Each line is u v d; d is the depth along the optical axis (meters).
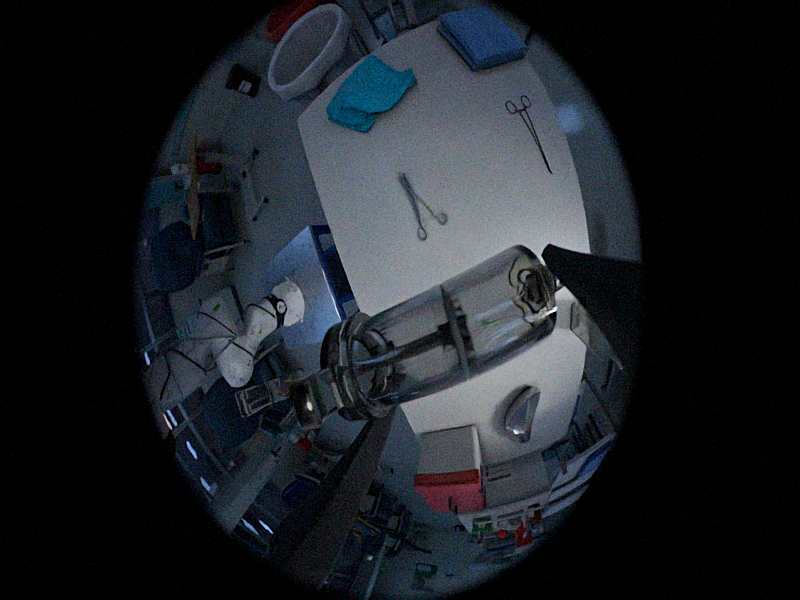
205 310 0.293
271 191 1.359
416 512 2.672
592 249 0.671
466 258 0.359
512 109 0.226
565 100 0.439
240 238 1.718
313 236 0.551
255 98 1.105
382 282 0.436
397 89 0.264
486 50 0.168
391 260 0.413
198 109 0.688
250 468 1.426
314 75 0.309
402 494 2.384
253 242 1.632
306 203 1.274
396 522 2.259
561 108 0.484
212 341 0.291
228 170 1.519
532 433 0.417
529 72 0.169
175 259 0.986
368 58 0.263
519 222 0.298
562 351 0.323
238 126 1.279
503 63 0.185
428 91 0.272
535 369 0.364
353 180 0.385
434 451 0.464
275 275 0.657
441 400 0.485
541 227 0.281
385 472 2.183
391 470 2.040
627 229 0.438
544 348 0.342
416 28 0.210
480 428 0.475
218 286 2.011
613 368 0.622
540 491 0.295
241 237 1.704
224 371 0.307
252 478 1.284
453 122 0.282
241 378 0.337
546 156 0.230
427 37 0.216
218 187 1.498
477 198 0.316
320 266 0.564
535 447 0.429
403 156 0.337
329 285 0.582
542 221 0.276
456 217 0.342
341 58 0.303
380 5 0.546
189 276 1.160
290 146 1.170
